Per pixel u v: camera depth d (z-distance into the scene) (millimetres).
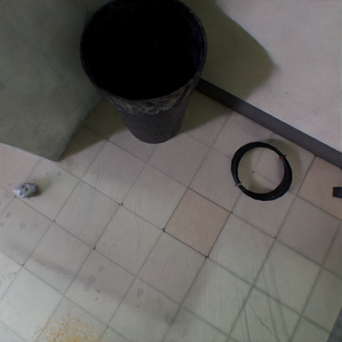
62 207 735
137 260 702
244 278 691
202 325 664
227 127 790
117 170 760
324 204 736
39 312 672
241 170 759
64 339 656
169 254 705
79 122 757
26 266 698
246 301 678
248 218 727
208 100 811
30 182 752
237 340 656
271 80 570
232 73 627
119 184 750
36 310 673
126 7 463
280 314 670
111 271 695
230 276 692
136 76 685
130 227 722
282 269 696
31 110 533
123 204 737
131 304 676
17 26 397
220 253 706
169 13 472
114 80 602
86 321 667
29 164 764
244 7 434
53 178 754
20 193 688
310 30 406
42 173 758
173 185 749
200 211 732
